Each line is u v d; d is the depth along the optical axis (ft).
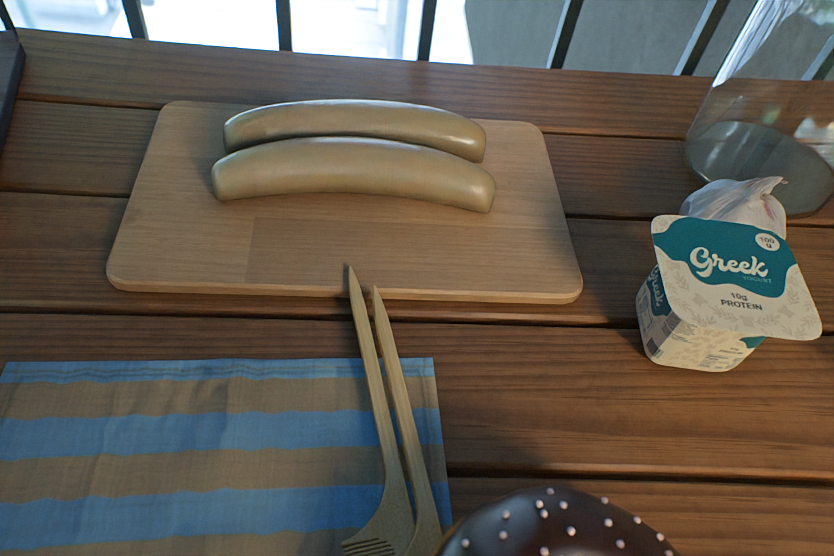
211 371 0.923
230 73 1.405
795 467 0.922
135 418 0.870
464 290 1.037
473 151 1.208
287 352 0.961
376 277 1.037
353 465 0.855
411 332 1.006
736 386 1.000
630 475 0.911
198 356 0.943
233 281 1.005
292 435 0.874
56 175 1.154
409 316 1.036
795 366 1.036
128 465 0.829
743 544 0.844
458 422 0.913
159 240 1.045
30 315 0.963
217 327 0.978
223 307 1.007
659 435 0.932
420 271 1.055
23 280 1.002
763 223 1.063
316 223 1.103
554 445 0.905
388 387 0.935
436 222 1.132
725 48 5.332
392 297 1.036
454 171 1.107
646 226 1.216
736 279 0.910
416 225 1.123
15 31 1.316
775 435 0.952
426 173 1.104
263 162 1.076
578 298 1.084
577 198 1.249
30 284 0.998
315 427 0.884
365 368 0.918
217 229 1.072
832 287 1.157
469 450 0.887
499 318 1.049
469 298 1.045
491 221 1.147
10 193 1.116
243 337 0.971
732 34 5.250
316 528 0.798
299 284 1.013
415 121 1.180
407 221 1.127
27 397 0.877
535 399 0.950
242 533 0.787
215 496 0.810
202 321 0.983
